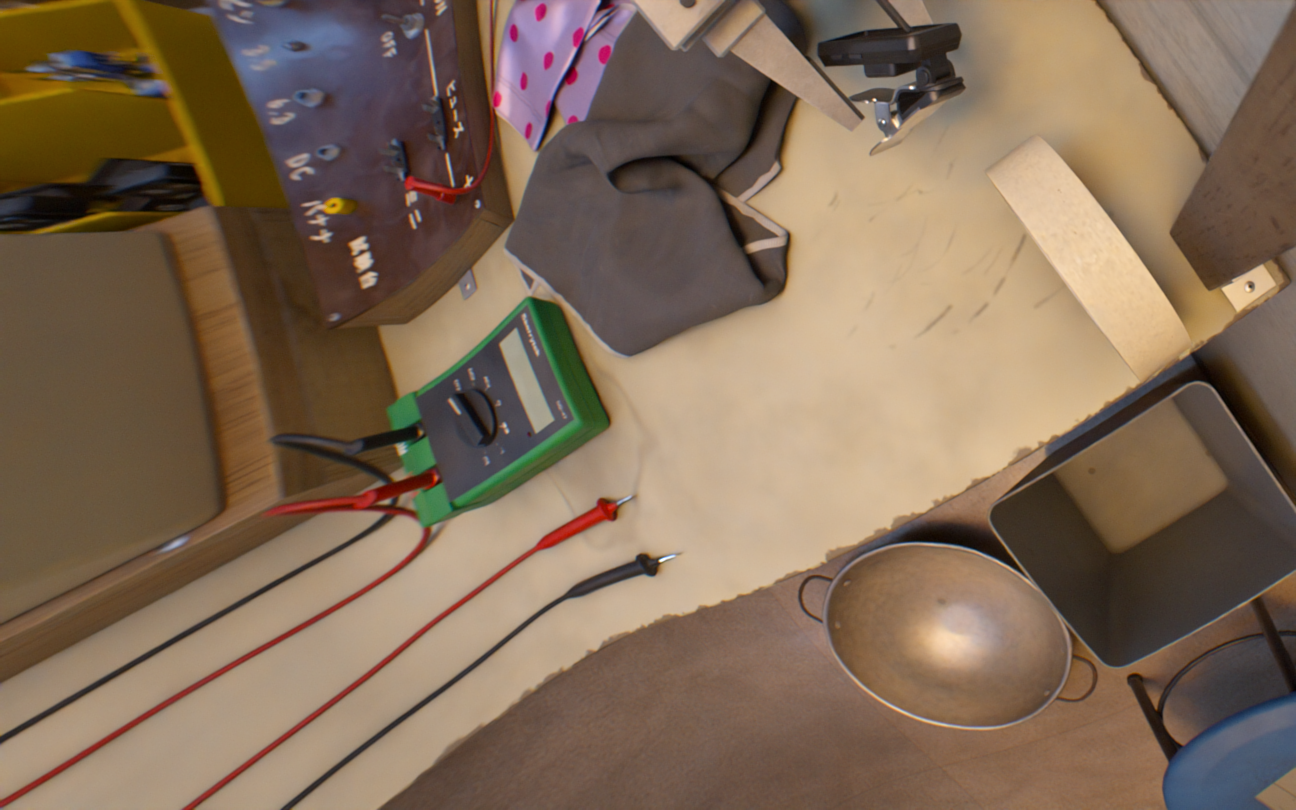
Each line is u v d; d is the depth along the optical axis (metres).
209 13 0.432
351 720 0.319
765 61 0.280
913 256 0.393
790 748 0.934
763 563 0.351
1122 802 0.921
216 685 0.326
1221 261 0.314
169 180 0.366
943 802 0.916
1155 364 0.308
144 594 0.322
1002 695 0.937
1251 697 0.992
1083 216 0.288
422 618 0.329
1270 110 0.170
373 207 0.351
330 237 0.346
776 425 0.372
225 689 0.325
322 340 0.344
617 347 0.366
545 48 0.404
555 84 0.397
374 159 0.359
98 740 0.324
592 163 0.374
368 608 0.331
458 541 0.339
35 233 0.334
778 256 0.383
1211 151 0.411
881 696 0.868
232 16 0.385
